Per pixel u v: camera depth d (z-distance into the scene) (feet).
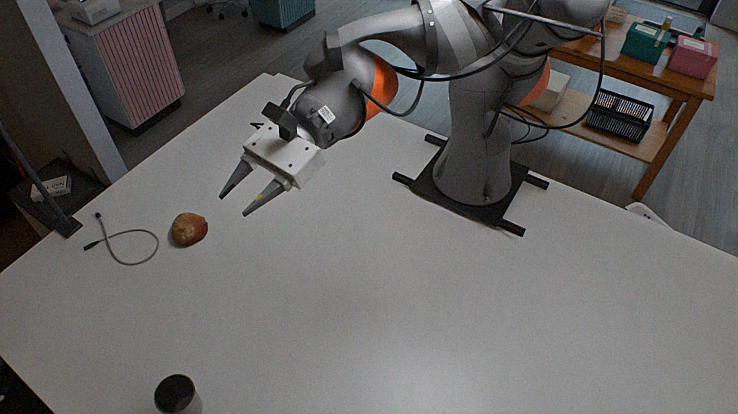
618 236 4.322
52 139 6.122
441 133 9.821
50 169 6.147
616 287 3.952
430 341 3.633
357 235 4.319
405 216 4.472
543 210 4.532
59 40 4.503
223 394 3.341
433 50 2.409
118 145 9.564
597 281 3.994
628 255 4.177
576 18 2.324
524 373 3.458
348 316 3.773
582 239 4.298
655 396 3.320
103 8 7.951
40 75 4.821
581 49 7.351
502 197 4.492
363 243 4.259
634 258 4.154
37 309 3.765
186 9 13.588
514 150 9.489
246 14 13.217
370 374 3.456
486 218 4.348
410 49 2.471
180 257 4.141
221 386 3.380
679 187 8.843
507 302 3.861
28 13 4.121
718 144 9.735
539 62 3.196
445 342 3.627
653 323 3.720
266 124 2.582
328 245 4.242
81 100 5.008
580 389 3.370
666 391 3.342
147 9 8.626
